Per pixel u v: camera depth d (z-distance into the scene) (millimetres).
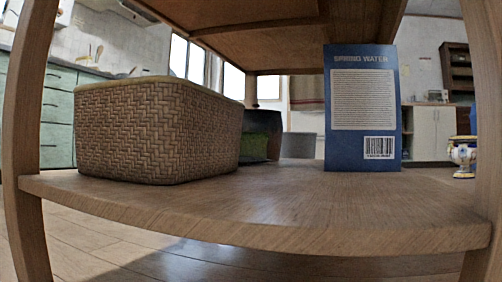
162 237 844
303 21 851
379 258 659
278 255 735
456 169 3065
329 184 460
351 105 696
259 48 1145
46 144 1578
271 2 741
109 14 2738
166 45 3859
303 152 1691
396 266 591
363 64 691
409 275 527
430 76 3987
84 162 441
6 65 1230
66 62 1697
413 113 3560
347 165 692
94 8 2483
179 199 311
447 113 3366
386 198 315
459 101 3785
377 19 1066
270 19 857
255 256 728
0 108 1213
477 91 204
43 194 318
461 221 180
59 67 1660
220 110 550
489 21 159
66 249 613
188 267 631
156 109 396
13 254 347
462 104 3764
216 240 232
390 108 667
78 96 442
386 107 670
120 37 2956
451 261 546
